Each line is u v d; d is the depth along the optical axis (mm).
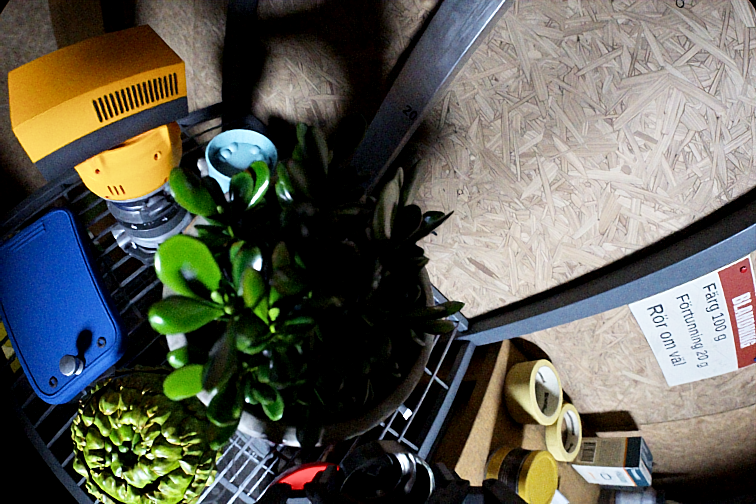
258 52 312
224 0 272
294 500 109
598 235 225
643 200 178
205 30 329
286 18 255
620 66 132
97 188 130
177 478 116
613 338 277
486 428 300
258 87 358
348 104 299
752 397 148
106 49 91
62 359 133
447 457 280
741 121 85
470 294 389
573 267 263
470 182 279
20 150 396
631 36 113
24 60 254
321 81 296
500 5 126
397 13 200
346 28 234
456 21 148
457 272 377
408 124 226
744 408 162
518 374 336
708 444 233
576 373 354
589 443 345
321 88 303
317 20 241
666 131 135
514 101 201
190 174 106
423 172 168
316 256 130
